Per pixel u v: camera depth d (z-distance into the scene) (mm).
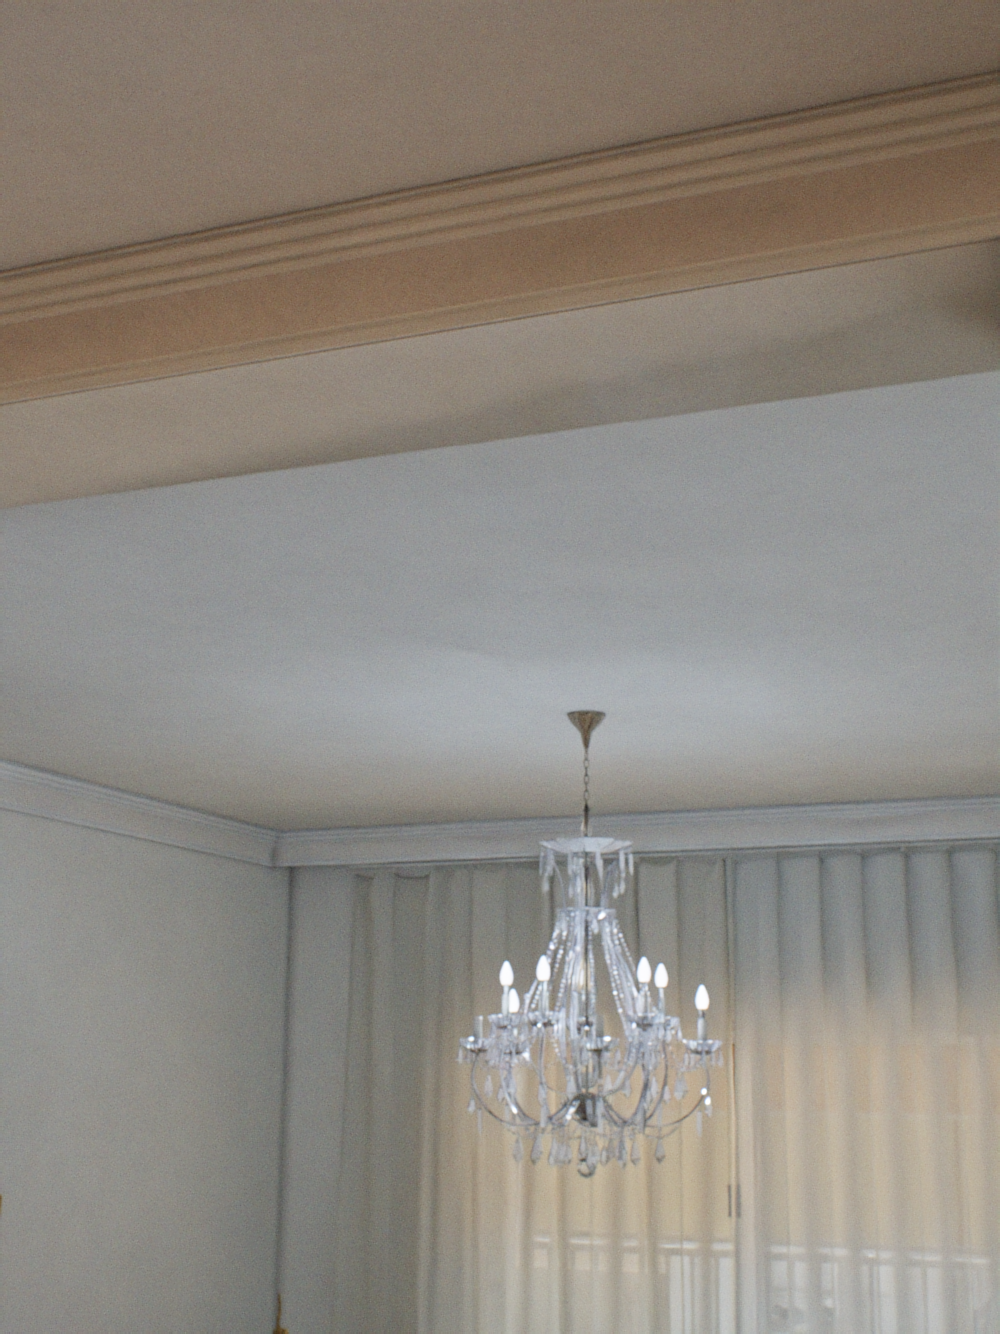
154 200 2329
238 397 2577
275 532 3752
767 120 2111
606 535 3751
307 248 2371
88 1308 6870
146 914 7442
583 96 2072
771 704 5428
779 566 3965
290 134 2162
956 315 2277
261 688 5272
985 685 5139
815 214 2146
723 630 4537
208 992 7835
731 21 1922
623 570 4008
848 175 2115
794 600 4246
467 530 3725
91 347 2547
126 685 5249
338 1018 8343
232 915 8071
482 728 5847
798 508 3561
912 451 3232
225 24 1937
